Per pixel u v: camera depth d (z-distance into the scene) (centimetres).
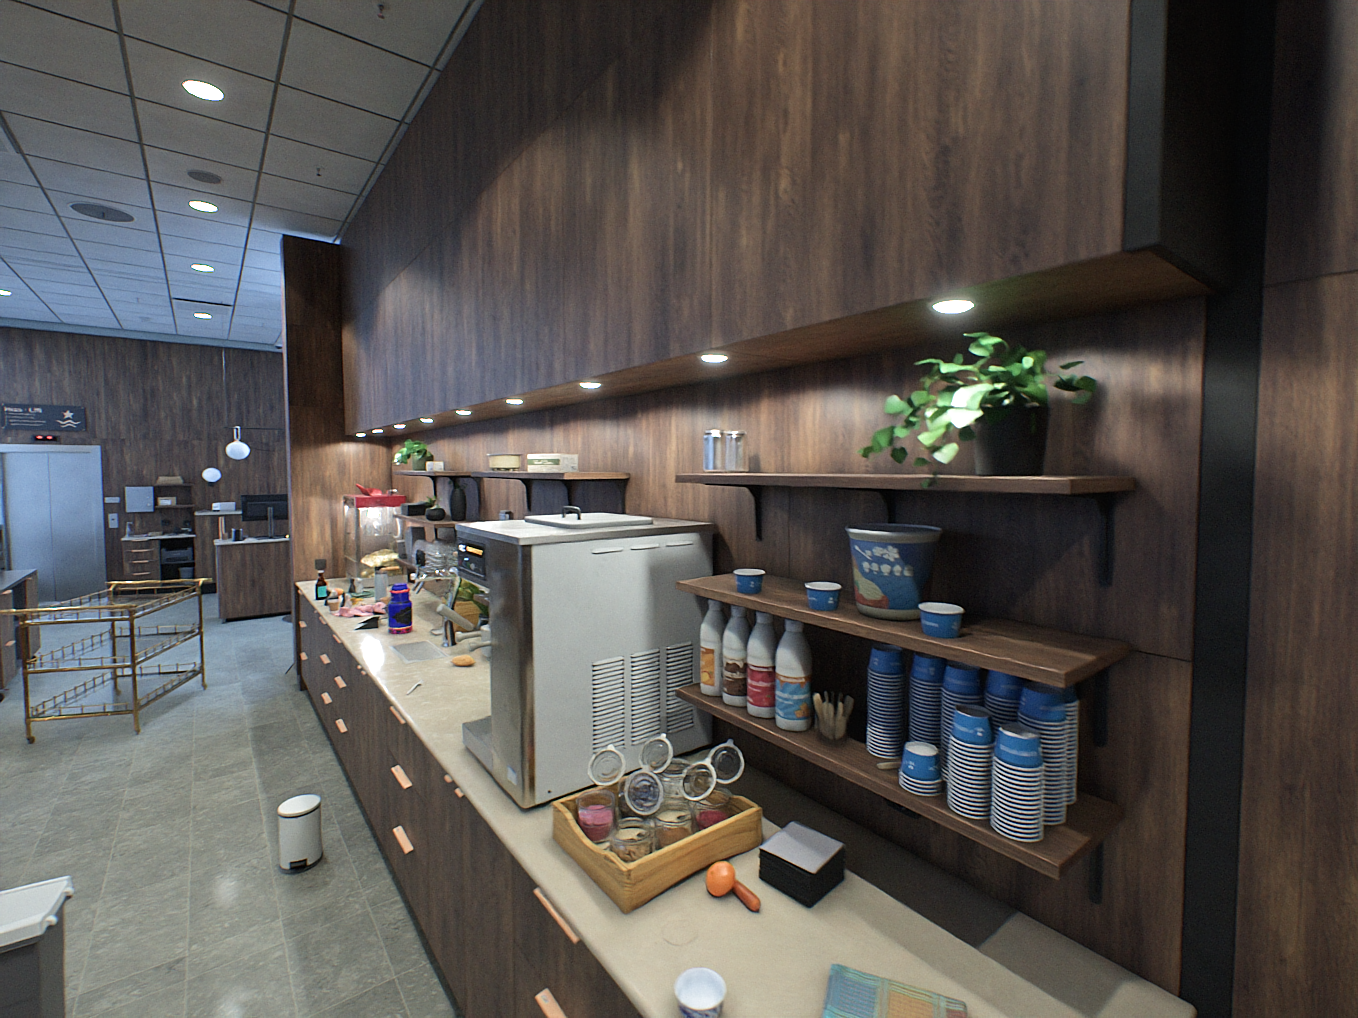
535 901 150.9
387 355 408.6
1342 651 93.7
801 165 126.8
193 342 934.7
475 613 362.6
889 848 154.8
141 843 311.4
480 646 190.8
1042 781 106.3
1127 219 82.9
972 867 140.8
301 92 330.0
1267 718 100.6
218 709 484.7
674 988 113.2
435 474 363.0
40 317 818.4
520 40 231.2
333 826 326.0
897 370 151.9
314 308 520.2
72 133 369.9
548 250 218.4
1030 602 129.1
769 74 132.9
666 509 229.6
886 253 111.9
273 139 377.0
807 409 174.8
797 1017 107.2
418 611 412.3
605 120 185.8
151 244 553.0
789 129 129.0
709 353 157.2
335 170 416.4
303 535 521.5
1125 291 102.4
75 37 287.7
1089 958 120.0
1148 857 114.1
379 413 432.1
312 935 249.9
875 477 124.3
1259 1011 102.5
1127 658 115.7
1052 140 89.8
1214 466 105.1
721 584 173.3
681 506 222.3
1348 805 93.7
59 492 870.1
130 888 278.0
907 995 110.0
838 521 167.5
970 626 127.0
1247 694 102.5
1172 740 110.7
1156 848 113.1
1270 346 99.0
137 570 878.0
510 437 343.3
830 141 120.9
